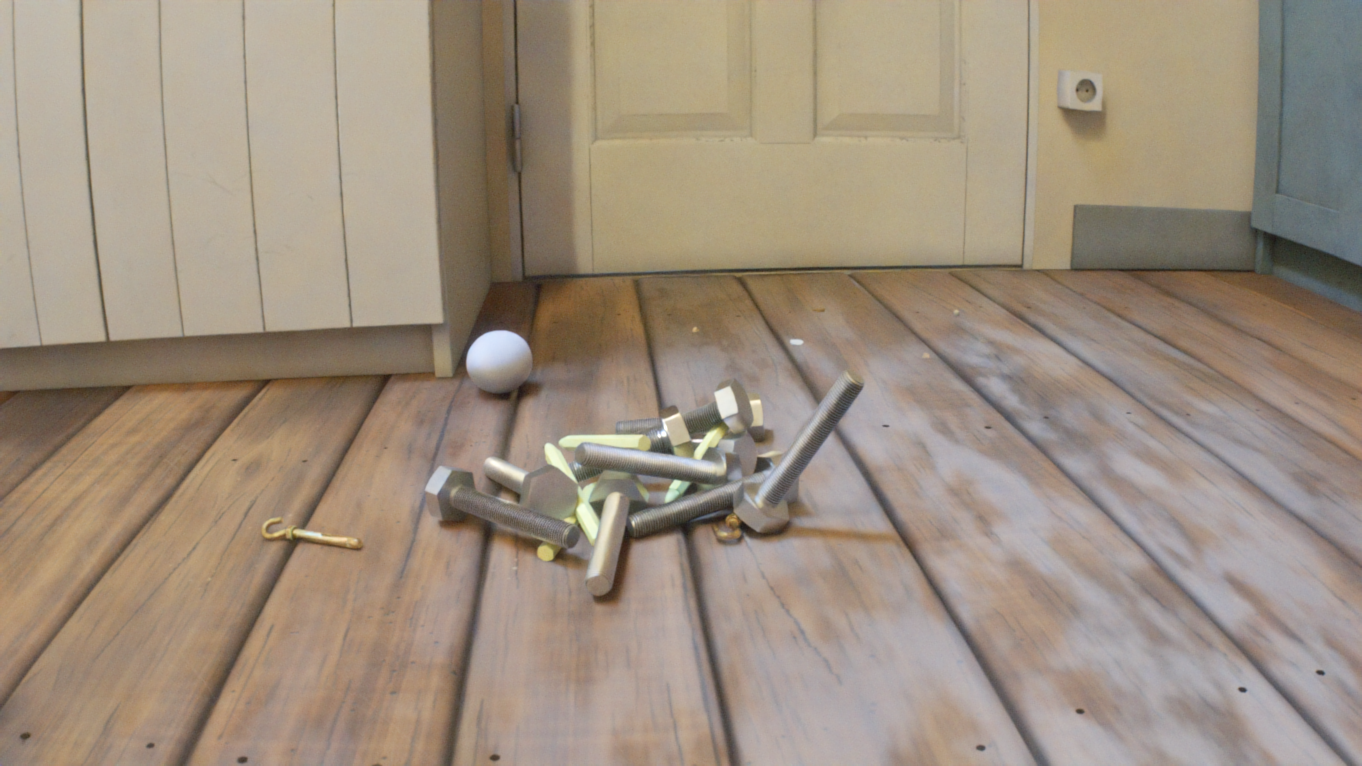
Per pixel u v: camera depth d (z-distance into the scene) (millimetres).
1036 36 1523
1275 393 1019
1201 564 665
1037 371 1109
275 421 983
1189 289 1512
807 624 625
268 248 1032
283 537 735
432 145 1019
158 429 958
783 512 745
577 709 541
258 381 1110
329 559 704
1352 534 686
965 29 1514
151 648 576
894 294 1460
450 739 519
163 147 987
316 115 996
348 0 964
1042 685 544
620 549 726
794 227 1586
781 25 1491
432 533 748
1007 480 825
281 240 1031
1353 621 568
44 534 718
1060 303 1410
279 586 664
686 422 841
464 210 1246
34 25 924
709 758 499
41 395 1068
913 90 1540
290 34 967
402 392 1064
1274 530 706
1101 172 1599
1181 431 929
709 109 1524
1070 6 1511
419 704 541
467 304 1259
